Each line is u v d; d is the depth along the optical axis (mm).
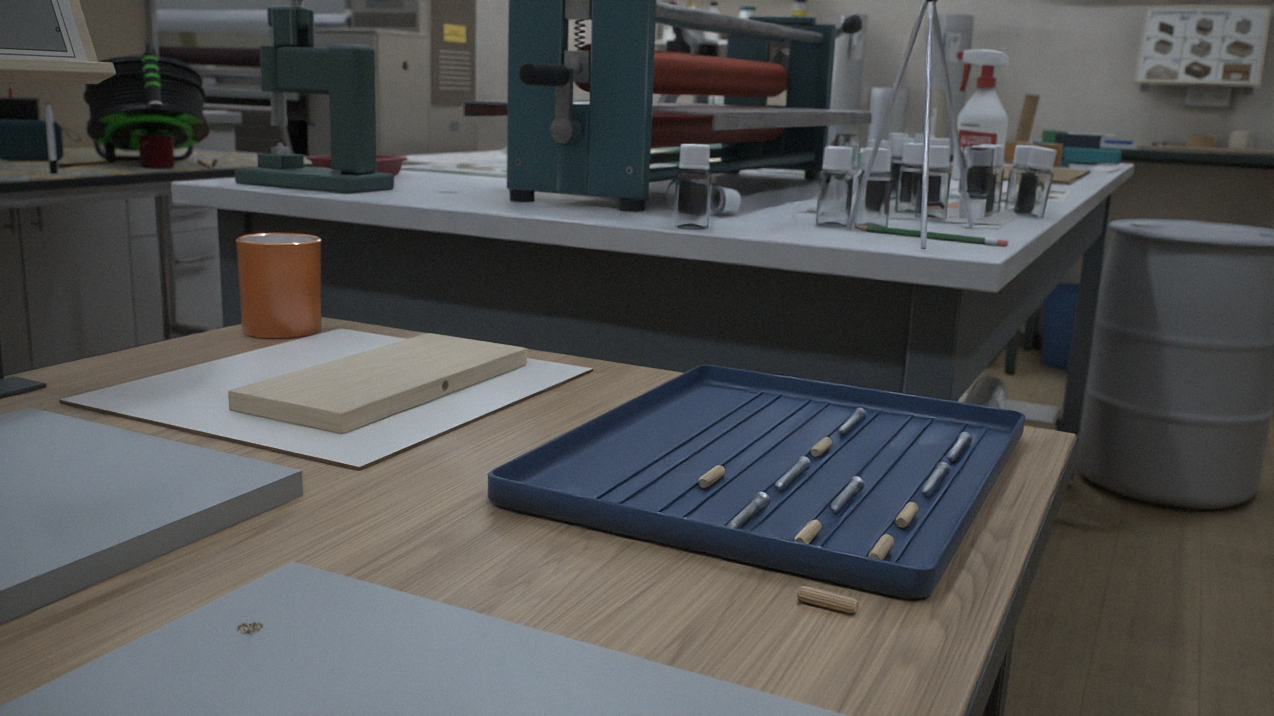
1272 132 4388
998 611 567
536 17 1401
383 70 4553
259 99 4857
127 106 2742
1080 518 2939
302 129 4873
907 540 640
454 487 711
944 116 4569
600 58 1373
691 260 1271
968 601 577
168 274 3759
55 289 3674
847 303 1200
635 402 855
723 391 950
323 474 725
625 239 1247
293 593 521
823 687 488
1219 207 4519
